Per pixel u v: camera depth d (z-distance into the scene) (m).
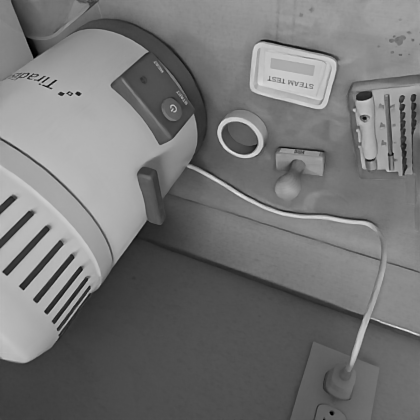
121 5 0.462
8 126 0.344
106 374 0.499
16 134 0.341
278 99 0.461
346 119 0.442
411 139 0.409
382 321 0.515
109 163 0.381
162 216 0.450
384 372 0.486
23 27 0.556
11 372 0.506
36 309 0.324
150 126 0.422
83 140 0.368
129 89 0.398
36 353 0.358
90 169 0.365
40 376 0.501
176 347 0.519
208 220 0.643
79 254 0.357
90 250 0.365
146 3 0.446
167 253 0.622
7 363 0.514
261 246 0.603
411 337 0.510
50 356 0.518
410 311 0.522
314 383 0.477
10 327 0.311
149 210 0.441
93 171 0.367
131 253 0.625
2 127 0.342
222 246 0.606
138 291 0.578
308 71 0.413
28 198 0.324
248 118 0.481
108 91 0.403
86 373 0.501
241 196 0.602
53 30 0.536
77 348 0.524
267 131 0.501
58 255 0.337
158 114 0.415
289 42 0.408
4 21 0.509
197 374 0.494
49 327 0.345
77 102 0.381
